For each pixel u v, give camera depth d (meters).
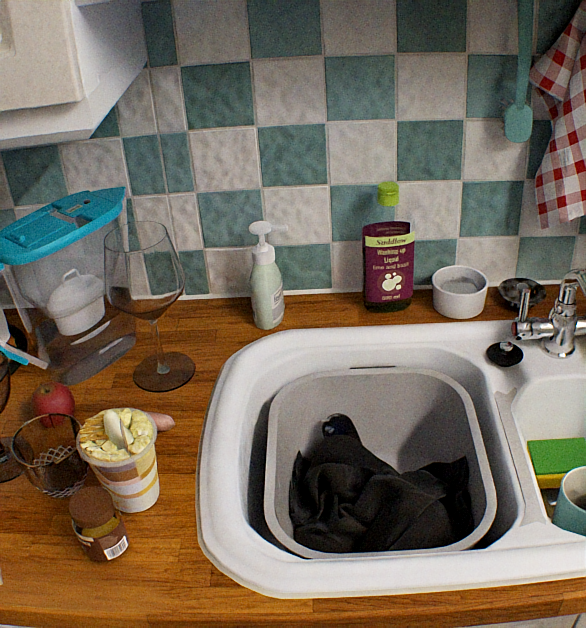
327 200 1.087
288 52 0.949
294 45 0.943
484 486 0.848
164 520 0.803
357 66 0.961
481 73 0.963
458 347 1.034
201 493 0.825
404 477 0.972
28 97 0.669
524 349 1.022
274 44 0.942
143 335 1.109
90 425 0.779
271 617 0.690
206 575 0.737
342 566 0.718
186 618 0.692
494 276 1.167
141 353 1.071
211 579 0.732
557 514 0.857
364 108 0.999
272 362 1.030
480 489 0.864
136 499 0.792
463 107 0.996
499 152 1.036
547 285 1.166
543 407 0.992
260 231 1.027
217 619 0.691
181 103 0.992
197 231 1.118
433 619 0.692
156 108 0.996
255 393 1.004
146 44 0.940
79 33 0.663
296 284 1.177
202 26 0.925
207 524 0.784
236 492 0.829
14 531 0.789
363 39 0.938
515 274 1.166
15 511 0.816
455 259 1.149
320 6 0.912
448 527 0.876
